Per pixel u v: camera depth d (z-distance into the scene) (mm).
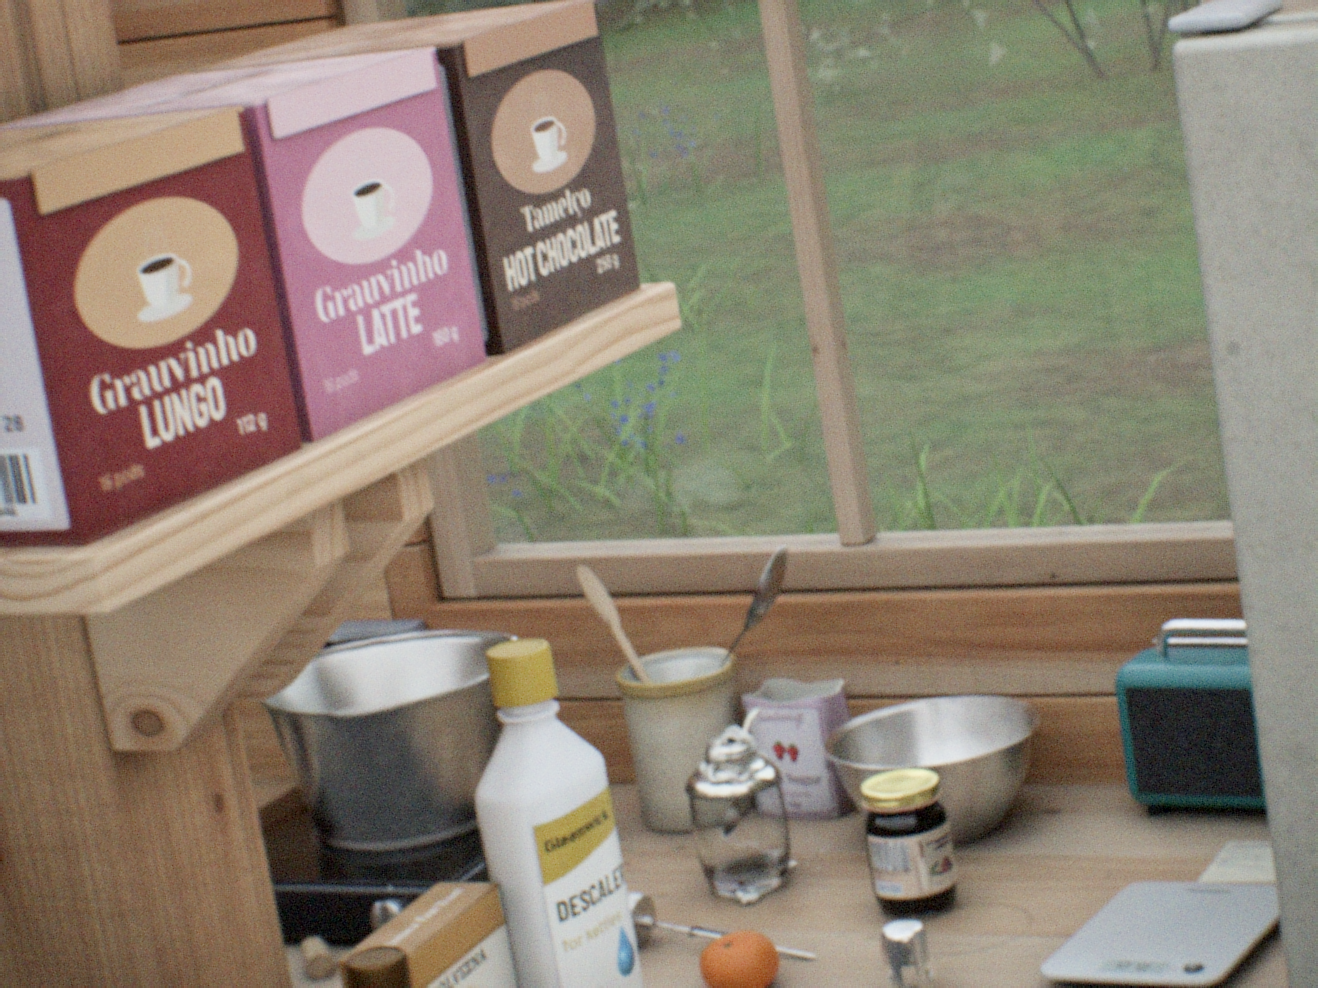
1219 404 2632
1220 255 2602
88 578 1070
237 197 1157
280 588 1238
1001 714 3454
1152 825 3329
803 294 3541
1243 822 3297
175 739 1274
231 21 3708
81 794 1295
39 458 1081
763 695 3551
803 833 3461
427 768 3357
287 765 3906
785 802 3510
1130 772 3344
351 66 1248
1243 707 3260
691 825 3511
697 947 3181
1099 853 3273
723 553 3636
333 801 3380
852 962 3086
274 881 3344
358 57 1282
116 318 1098
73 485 1077
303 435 1195
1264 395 2612
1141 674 3315
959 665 3518
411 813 3368
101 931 1307
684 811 3509
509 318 1313
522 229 1326
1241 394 2620
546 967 1427
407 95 1256
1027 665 3486
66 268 1077
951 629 3512
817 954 3119
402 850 3380
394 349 1243
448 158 1282
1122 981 2906
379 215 1238
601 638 3691
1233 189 2585
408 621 3774
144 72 3772
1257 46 2553
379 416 1223
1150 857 3240
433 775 3362
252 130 1175
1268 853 3199
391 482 1280
